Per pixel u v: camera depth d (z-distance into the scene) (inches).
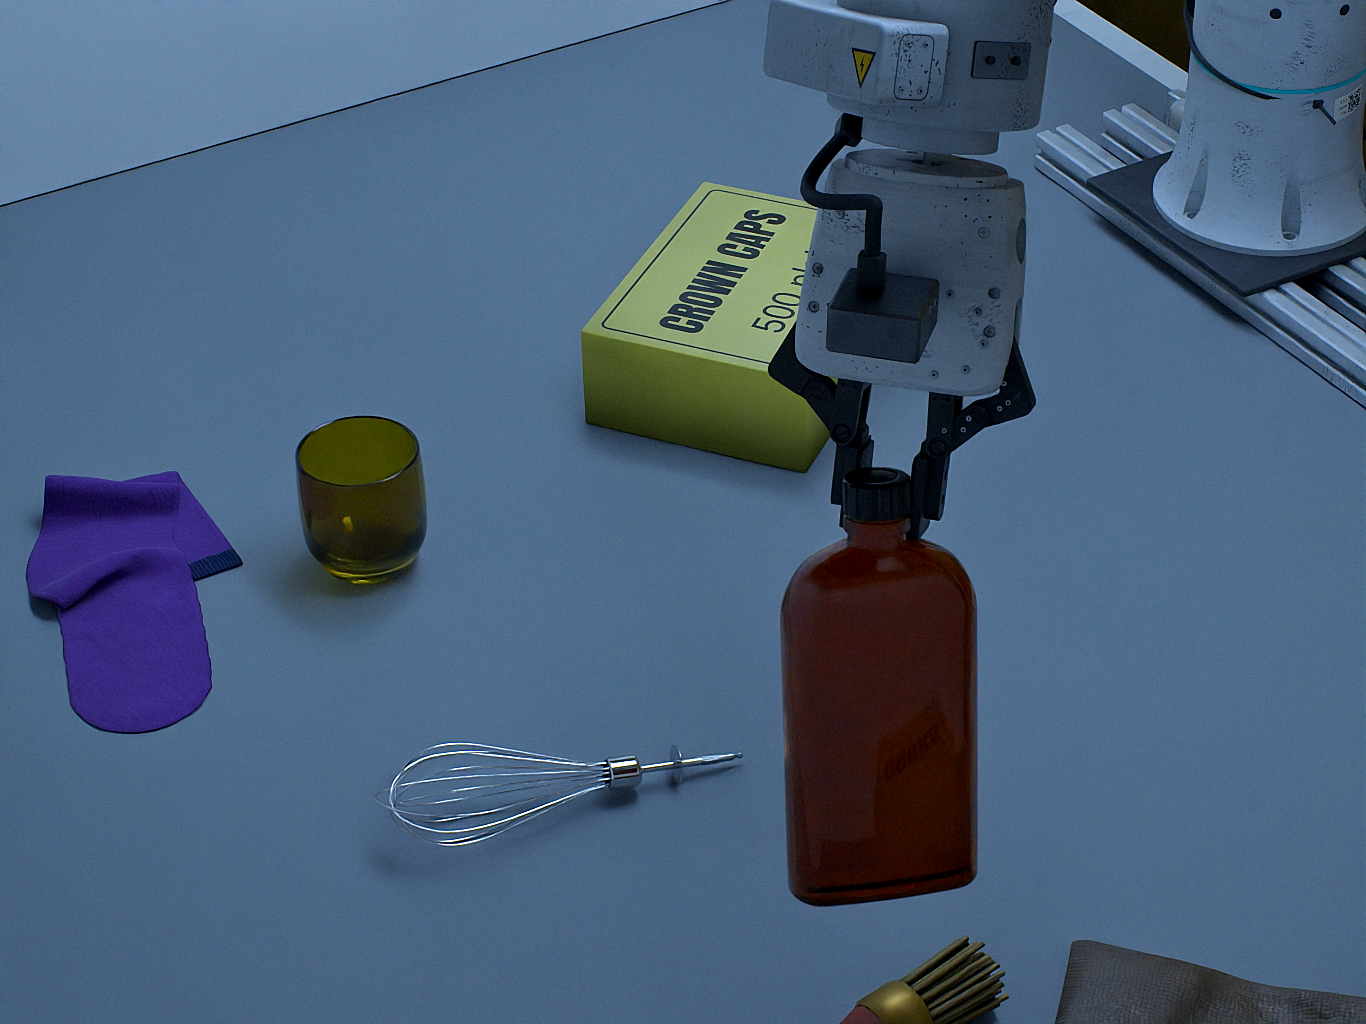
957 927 61.68
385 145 89.38
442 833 64.39
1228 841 63.61
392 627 70.30
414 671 68.94
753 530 73.11
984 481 74.57
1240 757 65.82
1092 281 82.18
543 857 63.69
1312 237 80.29
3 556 72.94
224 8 87.32
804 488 74.50
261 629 70.35
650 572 71.82
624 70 92.96
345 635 70.09
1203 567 71.48
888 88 49.52
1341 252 80.42
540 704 67.86
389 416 77.55
